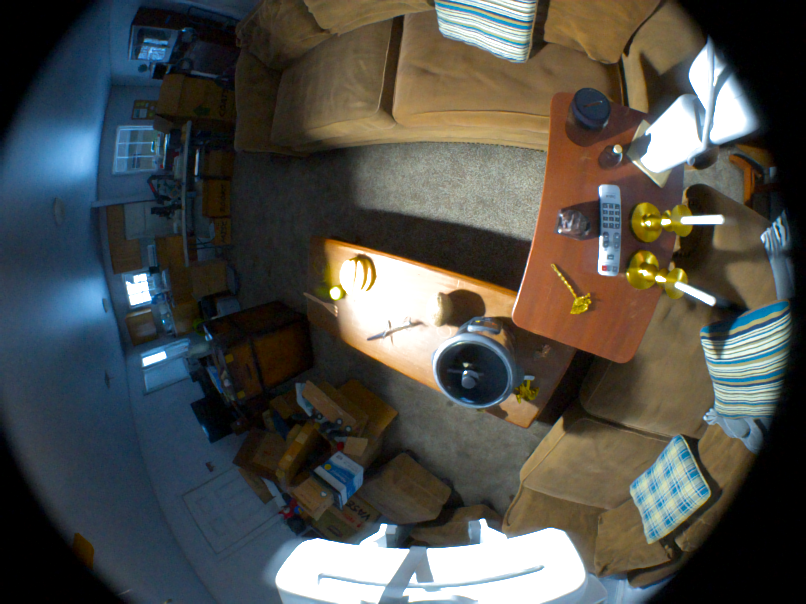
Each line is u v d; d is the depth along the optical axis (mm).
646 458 391
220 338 1522
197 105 1730
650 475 332
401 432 1741
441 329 921
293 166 1816
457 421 1414
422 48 611
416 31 599
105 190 2552
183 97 1540
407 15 608
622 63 272
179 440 2269
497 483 1299
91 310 1817
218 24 1503
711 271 204
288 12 555
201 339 4777
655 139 179
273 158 1817
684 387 322
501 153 947
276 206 2059
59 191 812
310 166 1692
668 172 218
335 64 820
